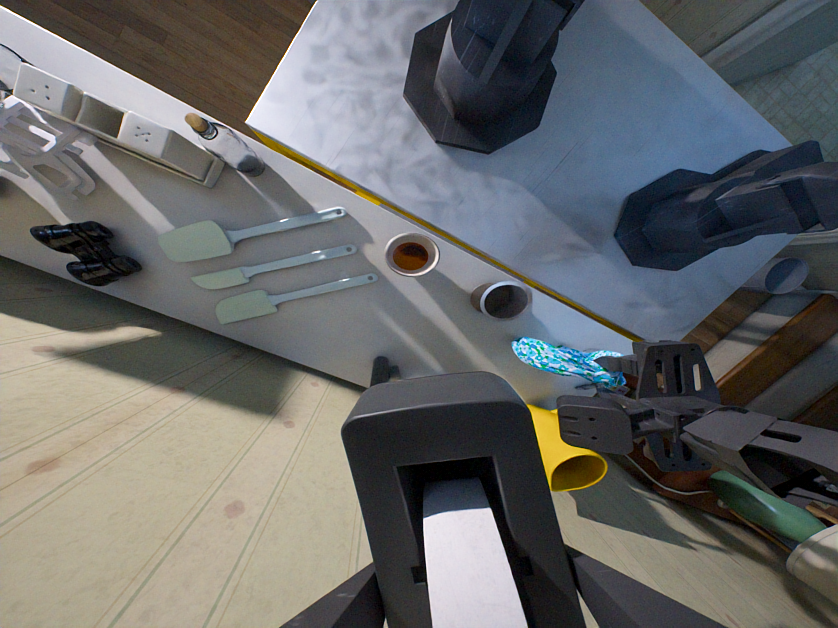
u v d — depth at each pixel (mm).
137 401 239
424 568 74
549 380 474
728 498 555
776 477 150
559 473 390
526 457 65
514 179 391
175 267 357
